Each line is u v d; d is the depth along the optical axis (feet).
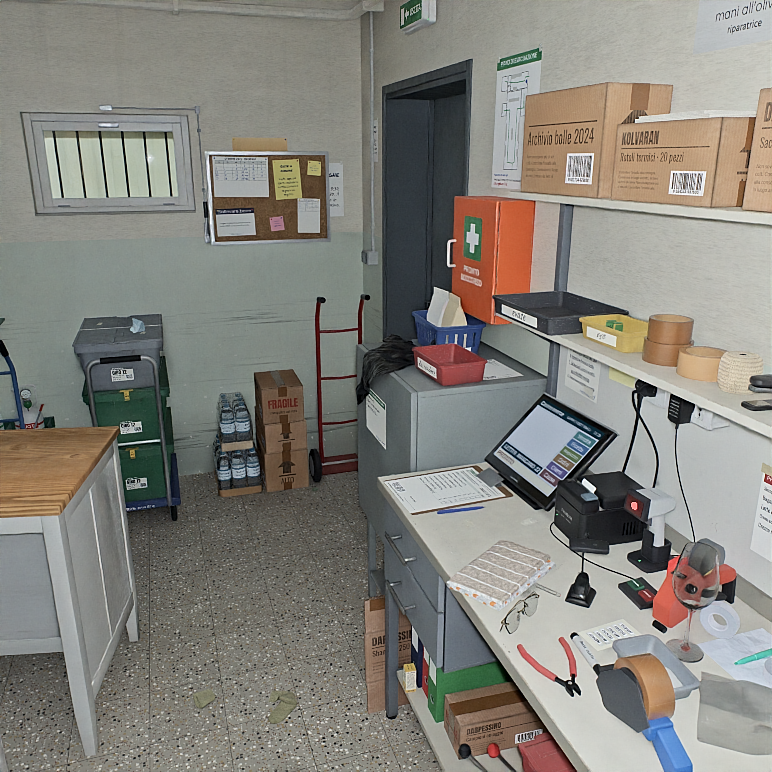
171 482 12.509
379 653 7.788
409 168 11.988
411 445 7.225
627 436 6.179
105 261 12.332
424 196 12.216
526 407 7.520
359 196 13.384
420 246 12.465
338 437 14.749
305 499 12.946
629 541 5.771
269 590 10.209
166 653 8.905
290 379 13.179
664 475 5.757
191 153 12.248
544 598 5.074
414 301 12.740
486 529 6.022
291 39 12.206
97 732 7.676
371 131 12.296
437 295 8.752
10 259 11.862
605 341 5.432
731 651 4.522
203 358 13.373
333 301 13.839
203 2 11.357
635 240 5.892
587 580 5.025
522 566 5.378
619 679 3.859
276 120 12.521
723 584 5.012
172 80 11.823
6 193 11.558
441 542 5.817
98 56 11.391
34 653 8.013
